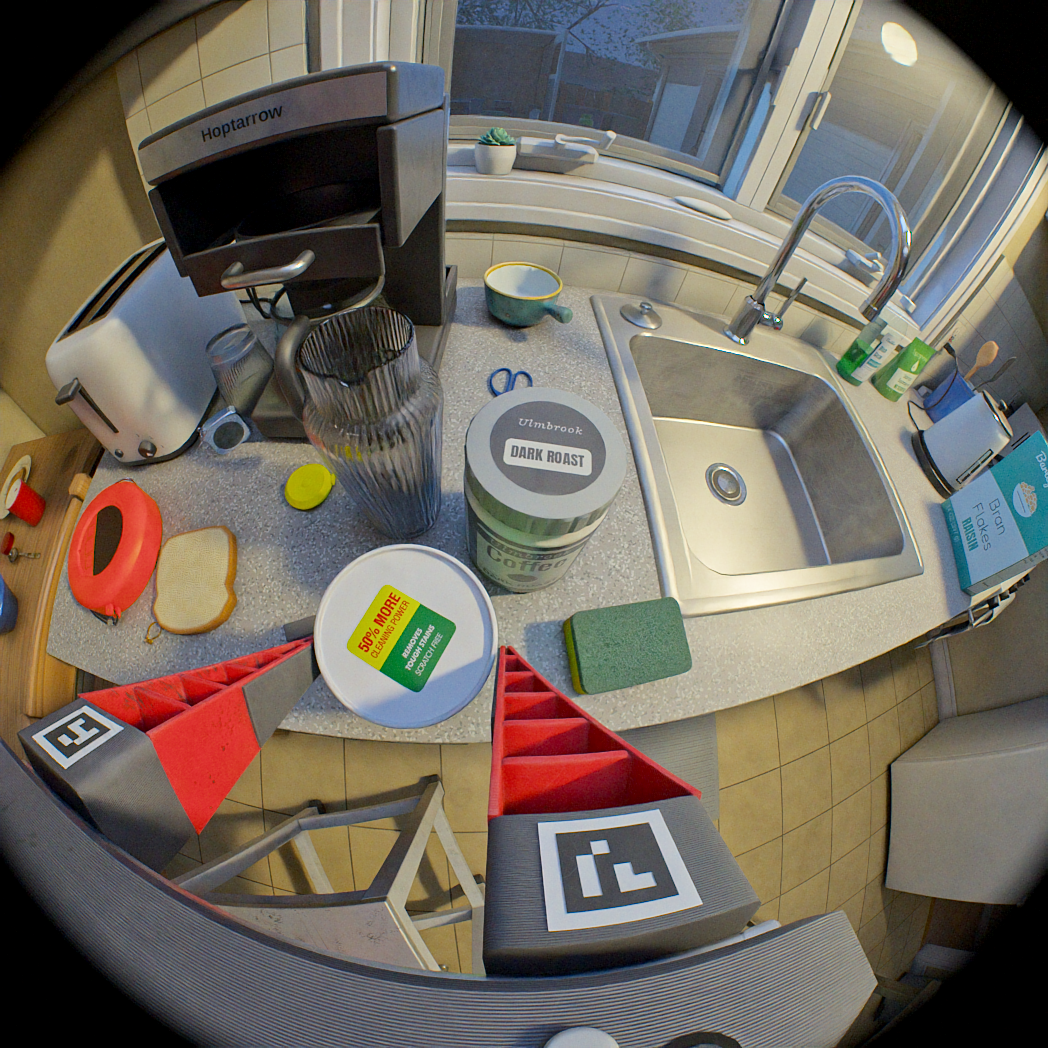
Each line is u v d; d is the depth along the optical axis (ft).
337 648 0.382
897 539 1.407
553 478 0.655
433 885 2.475
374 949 0.714
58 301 0.949
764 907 2.373
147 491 0.976
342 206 0.794
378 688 0.370
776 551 1.866
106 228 0.807
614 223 1.480
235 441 1.092
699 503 1.937
